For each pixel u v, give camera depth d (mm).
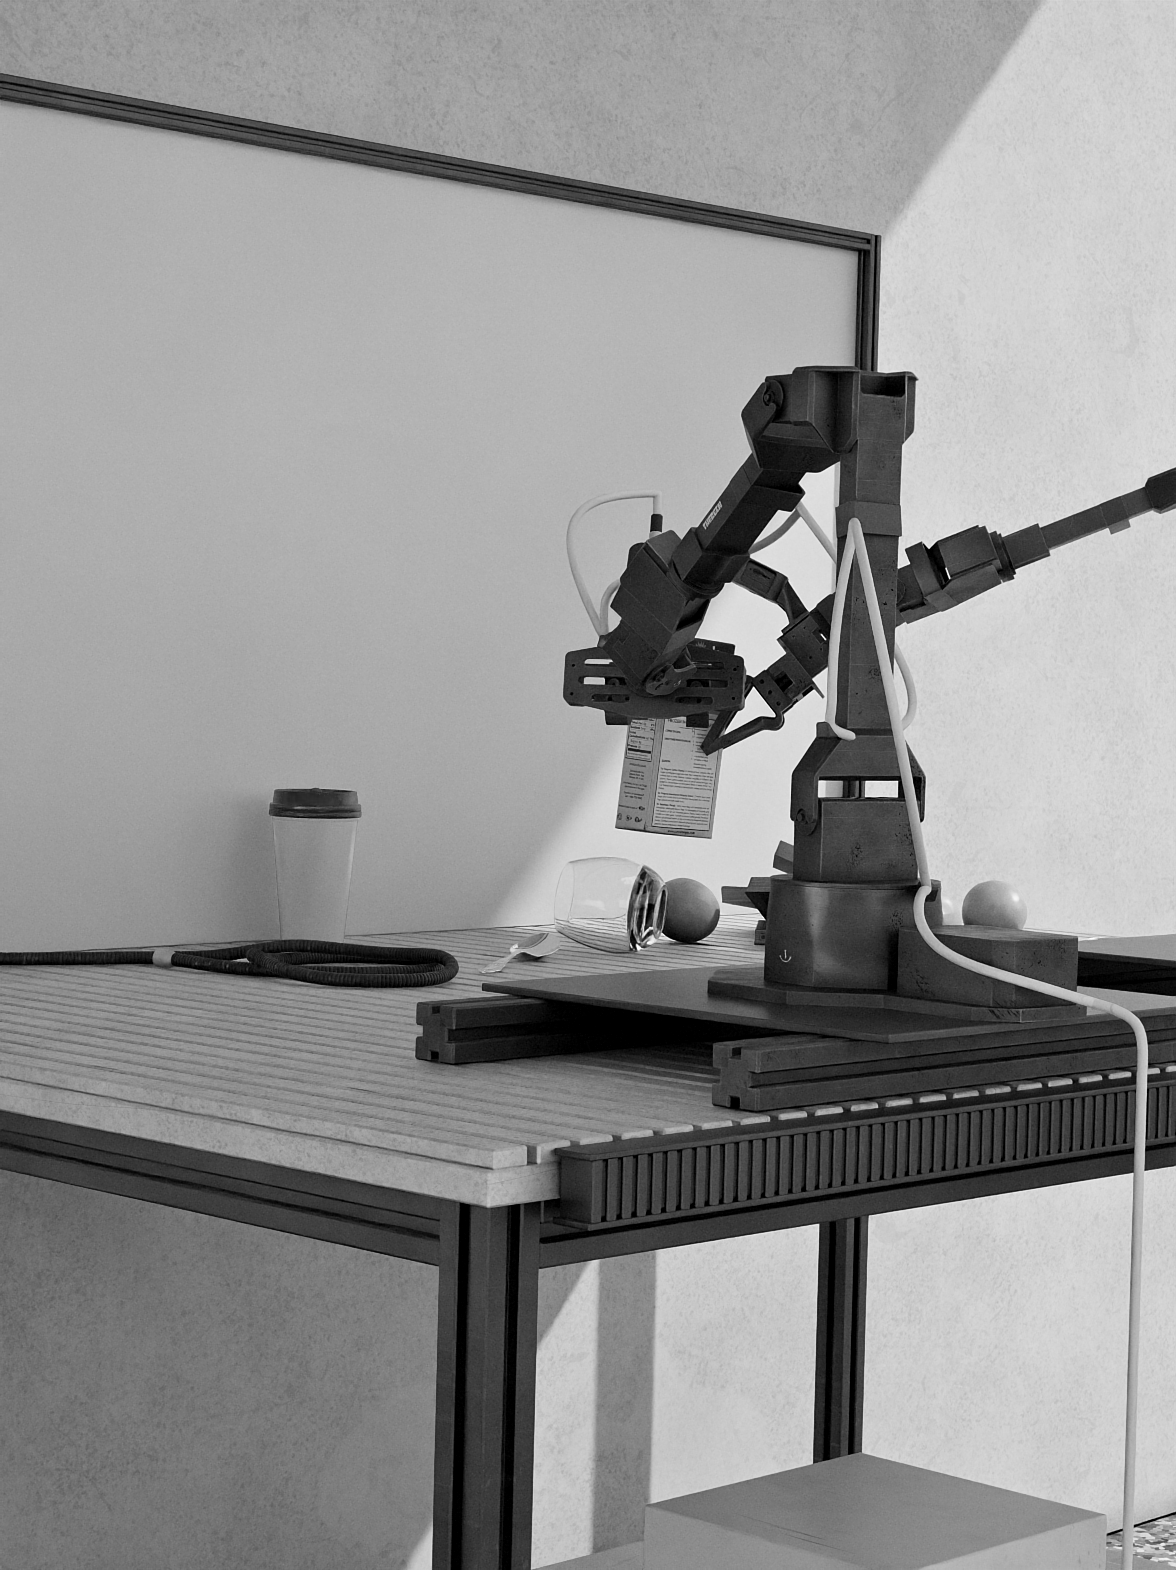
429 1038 2171
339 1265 3316
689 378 3493
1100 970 2687
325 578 3132
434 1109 1939
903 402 2249
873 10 3869
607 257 3393
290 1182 1919
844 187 3844
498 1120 1898
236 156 3029
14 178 2850
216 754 3044
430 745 3242
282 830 3019
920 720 4003
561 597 3367
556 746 3372
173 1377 3159
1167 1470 4500
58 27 2983
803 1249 3879
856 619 2239
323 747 3140
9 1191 3002
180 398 2994
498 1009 2183
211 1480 3201
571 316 3359
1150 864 4400
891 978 2204
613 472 3415
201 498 3017
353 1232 1877
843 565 2218
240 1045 2240
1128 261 4294
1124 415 4304
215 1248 3191
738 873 3588
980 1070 2117
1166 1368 4487
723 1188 1878
